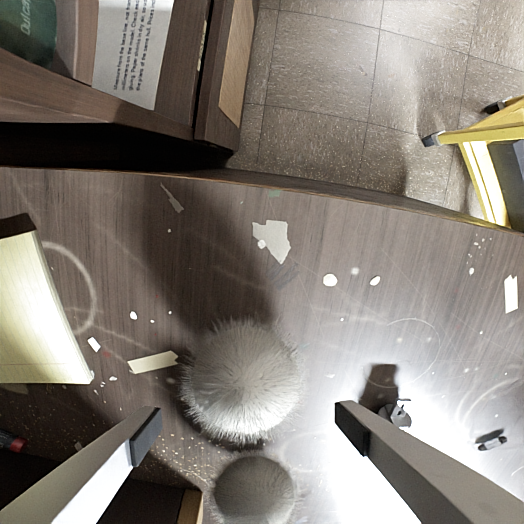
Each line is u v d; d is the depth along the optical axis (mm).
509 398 231
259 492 186
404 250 187
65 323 199
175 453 247
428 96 802
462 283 194
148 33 225
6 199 175
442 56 760
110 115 176
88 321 203
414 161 867
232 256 188
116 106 180
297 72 791
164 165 602
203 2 313
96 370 218
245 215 180
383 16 729
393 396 224
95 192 175
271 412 152
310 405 226
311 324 203
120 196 176
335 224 182
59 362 207
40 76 108
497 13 715
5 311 193
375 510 284
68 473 54
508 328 207
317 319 201
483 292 196
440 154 858
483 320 204
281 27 747
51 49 123
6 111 126
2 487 226
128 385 221
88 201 177
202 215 180
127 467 72
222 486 188
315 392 221
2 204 176
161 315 201
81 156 598
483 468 265
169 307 199
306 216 180
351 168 877
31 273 183
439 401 228
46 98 114
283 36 756
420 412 232
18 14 103
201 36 328
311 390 221
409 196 901
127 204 178
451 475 51
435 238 184
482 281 194
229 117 540
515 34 731
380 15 728
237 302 198
